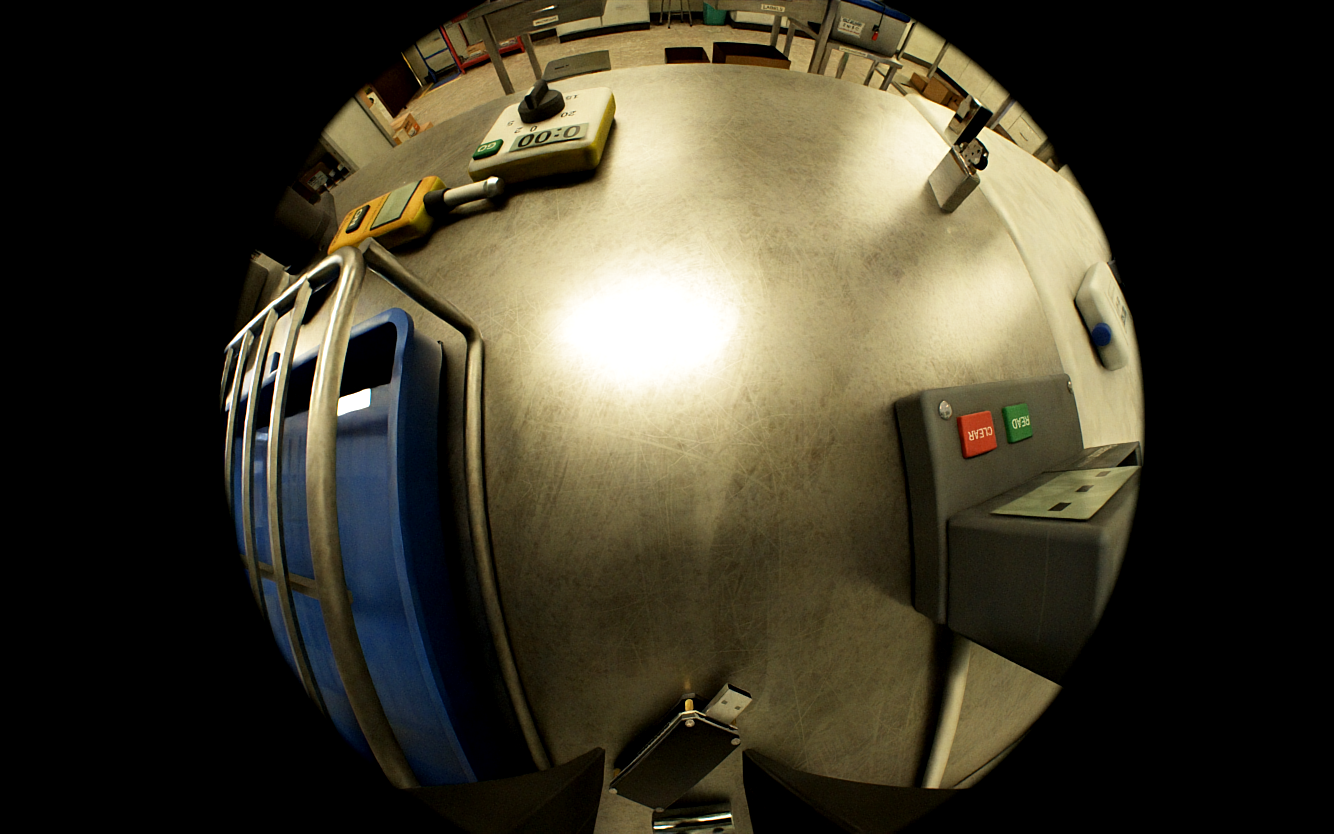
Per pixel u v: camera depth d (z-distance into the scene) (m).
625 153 0.142
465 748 0.064
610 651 0.101
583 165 0.130
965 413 0.095
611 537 0.109
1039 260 0.155
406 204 0.115
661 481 0.112
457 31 1.220
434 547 0.096
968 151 0.102
